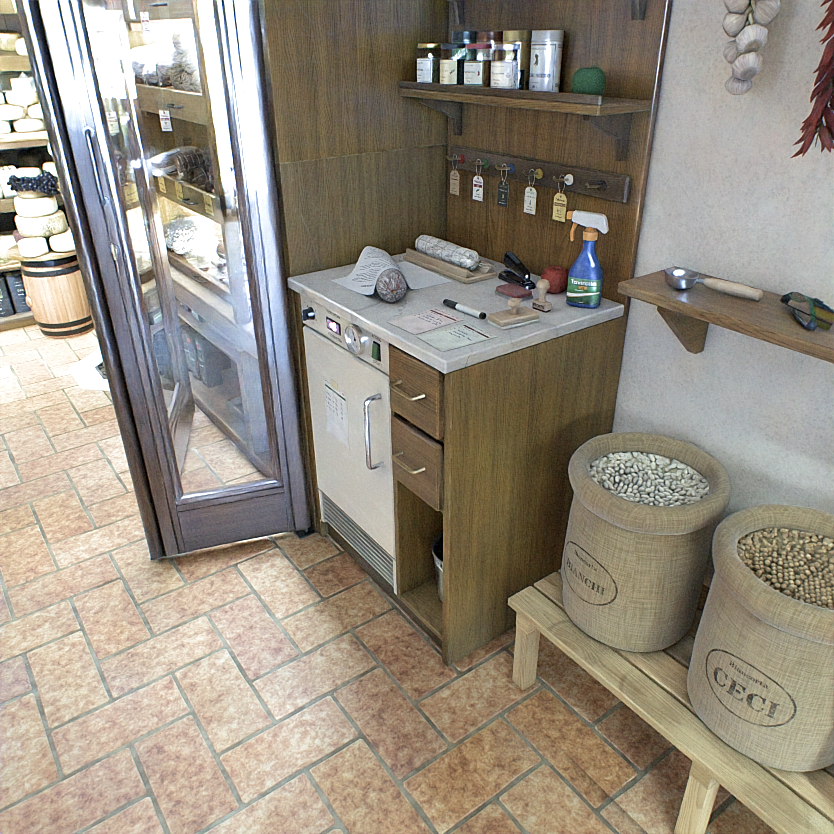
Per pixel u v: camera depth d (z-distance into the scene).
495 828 1.512
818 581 1.296
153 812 1.554
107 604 2.122
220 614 2.079
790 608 1.156
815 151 1.306
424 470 1.658
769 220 1.412
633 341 1.780
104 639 2.000
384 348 1.685
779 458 1.545
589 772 1.623
